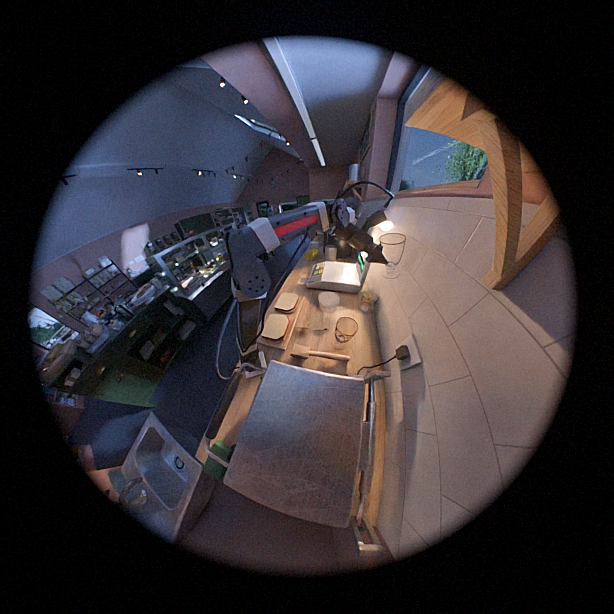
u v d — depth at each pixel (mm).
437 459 70
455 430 73
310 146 967
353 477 95
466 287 118
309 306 624
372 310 578
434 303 194
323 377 234
